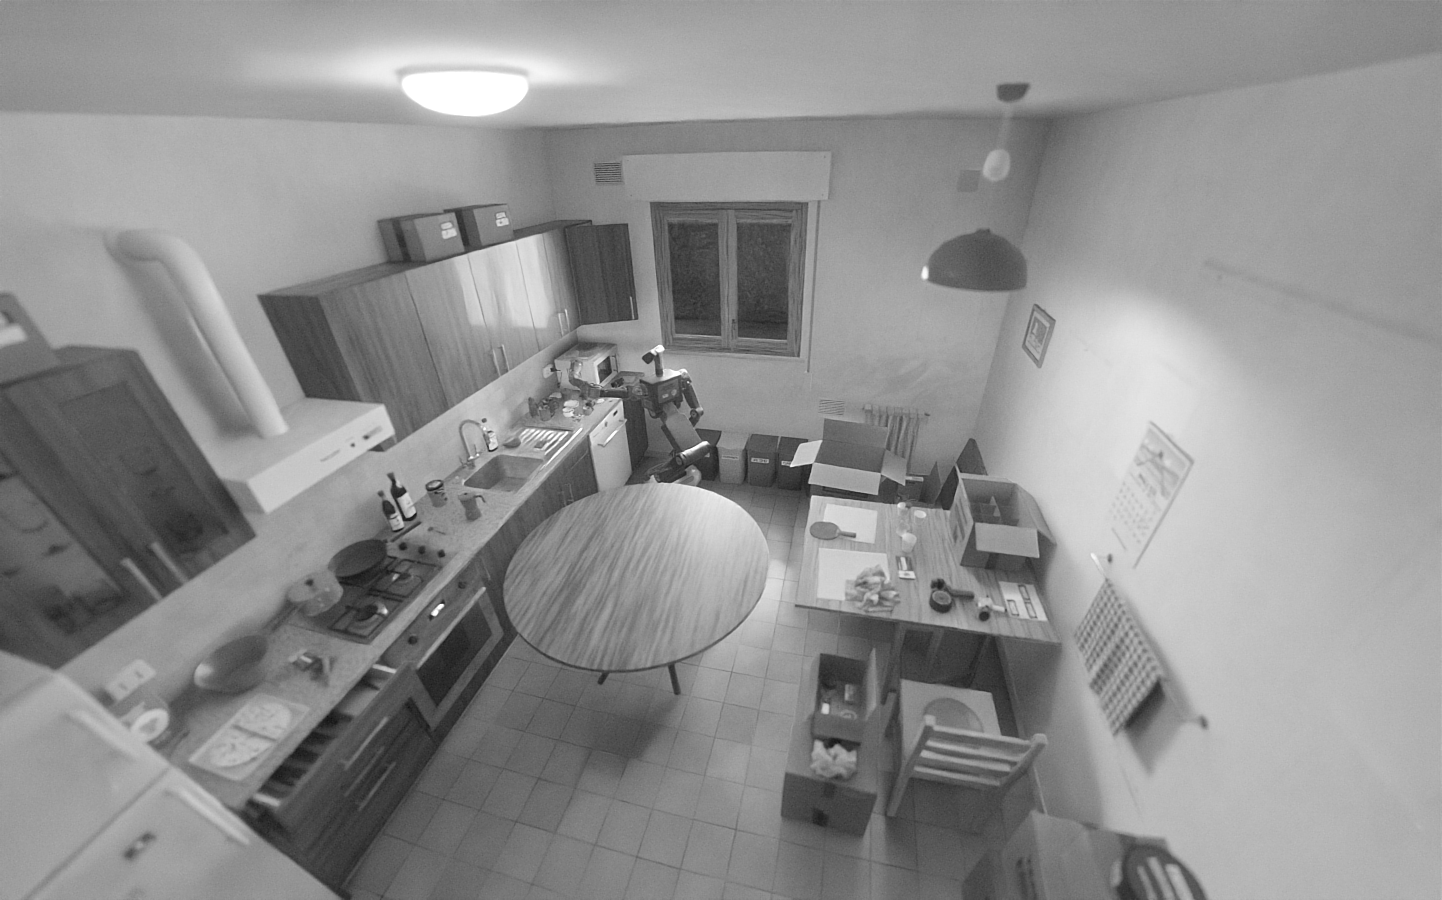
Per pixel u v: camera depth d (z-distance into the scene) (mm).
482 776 2383
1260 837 1114
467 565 2448
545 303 3349
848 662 2269
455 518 2709
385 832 2164
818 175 3285
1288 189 1230
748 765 2428
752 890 1989
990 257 1670
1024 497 2563
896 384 4025
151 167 1557
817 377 4146
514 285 3009
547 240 3285
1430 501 859
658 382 3639
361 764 1966
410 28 770
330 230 2184
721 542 2764
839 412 4253
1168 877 1171
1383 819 867
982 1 696
